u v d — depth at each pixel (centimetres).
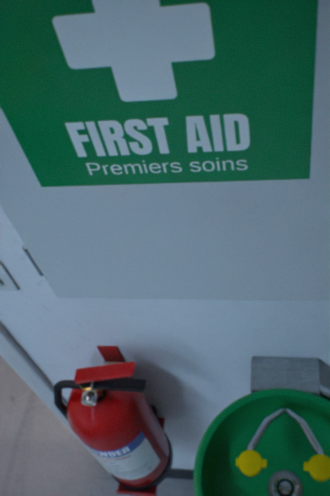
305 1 31.8
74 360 114.3
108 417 99.2
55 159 44.6
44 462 191.8
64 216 50.6
